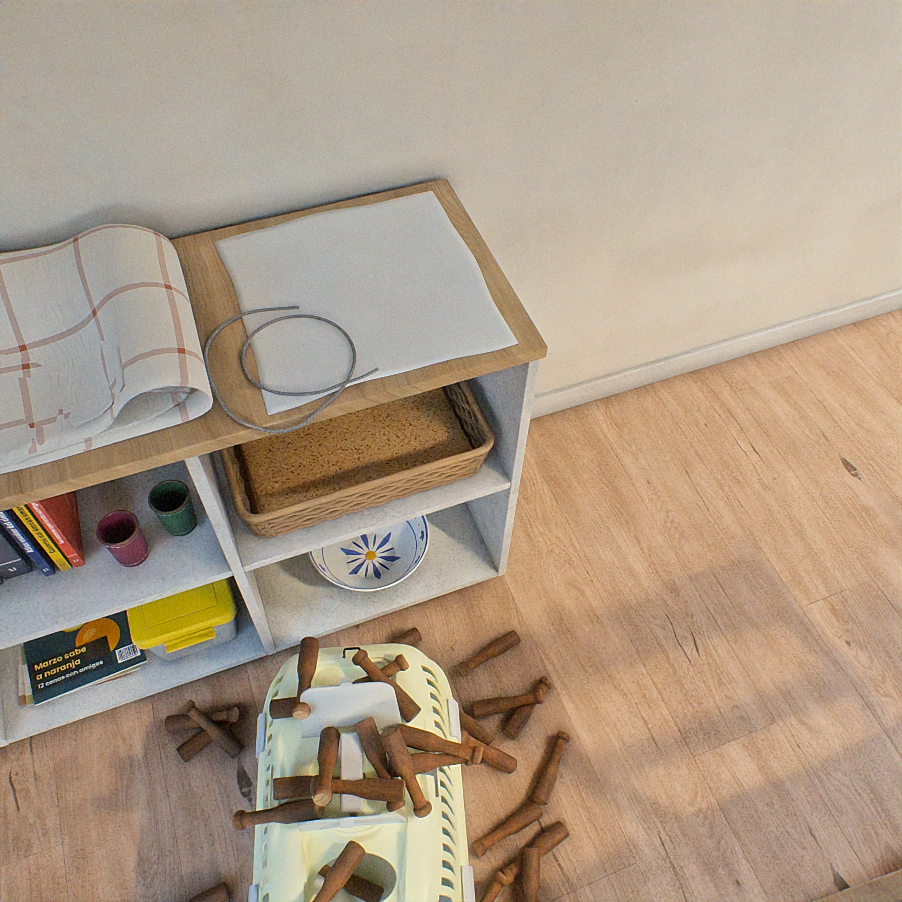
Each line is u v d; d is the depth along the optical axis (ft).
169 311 3.578
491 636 5.756
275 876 4.023
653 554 6.157
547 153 4.776
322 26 3.730
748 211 5.851
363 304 4.001
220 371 3.740
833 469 6.638
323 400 3.659
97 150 3.795
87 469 3.421
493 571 5.760
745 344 7.183
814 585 6.041
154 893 4.802
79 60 3.468
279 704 4.379
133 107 3.702
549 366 6.435
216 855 4.924
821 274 6.832
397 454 4.826
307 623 5.507
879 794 5.212
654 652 5.717
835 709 5.517
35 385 3.626
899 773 5.289
